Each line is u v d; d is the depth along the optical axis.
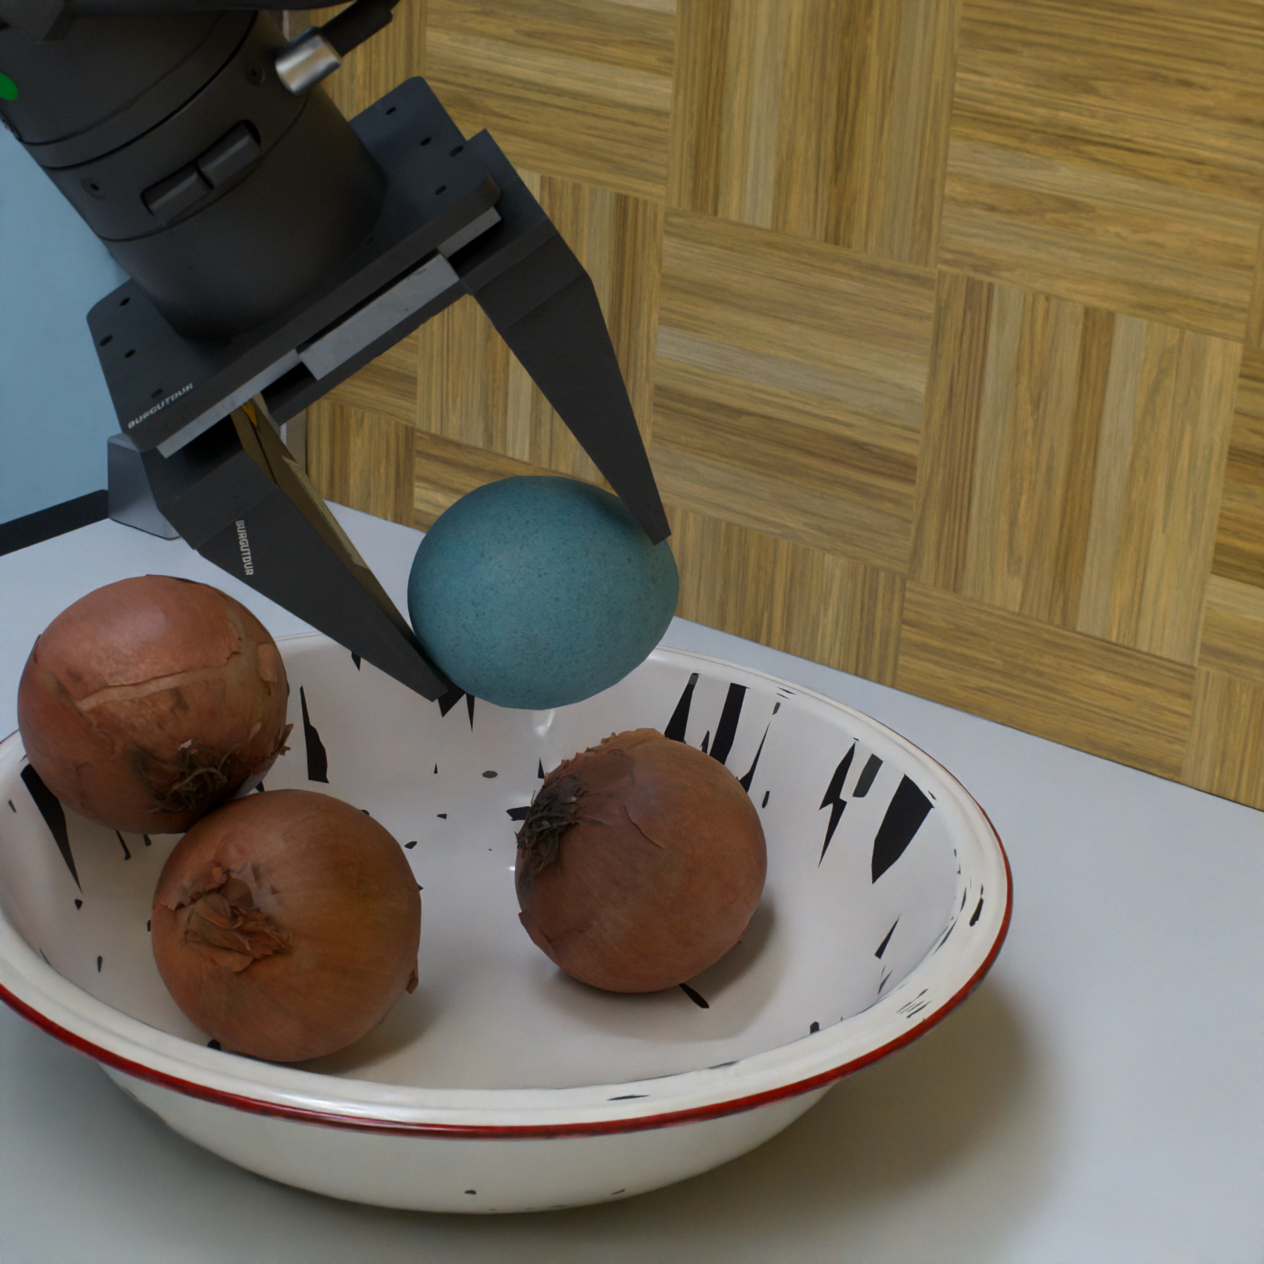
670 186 1.051
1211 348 0.940
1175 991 0.862
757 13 1.007
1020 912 0.903
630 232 1.068
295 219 0.642
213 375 0.647
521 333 0.671
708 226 1.046
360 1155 0.689
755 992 0.838
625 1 1.039
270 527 0.677
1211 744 0.984
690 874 0.804
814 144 1.008
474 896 0.887
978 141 0.969
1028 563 1.006
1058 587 1.002
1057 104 0.947
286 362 0.657
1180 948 0.887
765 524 1.070
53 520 1.174
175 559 1.135
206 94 0.622
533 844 0.819
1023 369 0.985
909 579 1.039
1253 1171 0.775
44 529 1.164
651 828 0.804
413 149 0.674
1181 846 0.951
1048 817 0.966
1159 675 0.988
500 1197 0.702
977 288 0.986
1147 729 0.997
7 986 0.698
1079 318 0.966
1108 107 0.936
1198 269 0.934
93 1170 0.746
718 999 0.839
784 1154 0.770
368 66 1.120
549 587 0.693
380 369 1.164
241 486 0.667
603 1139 0.688
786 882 0.862
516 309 0.664
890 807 0.835
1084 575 0.994
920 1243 0.736
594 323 0.675
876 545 1.043
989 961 0.737
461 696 0.906
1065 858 0.939
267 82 0.633
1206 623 0.971
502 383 1.127
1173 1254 0.737
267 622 1.082
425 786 0.903
